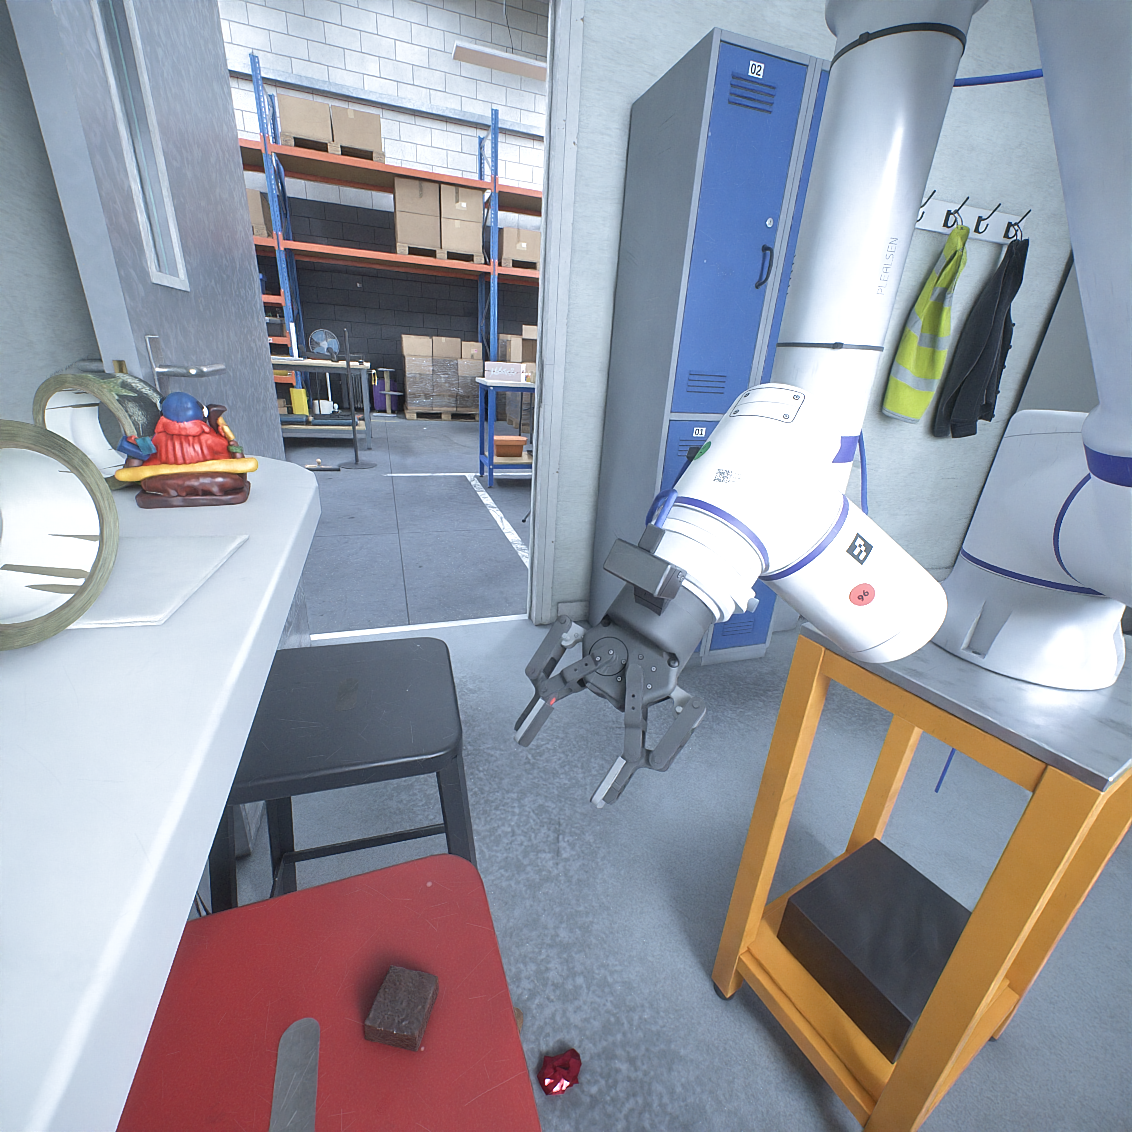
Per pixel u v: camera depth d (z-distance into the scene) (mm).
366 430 5591
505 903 1104
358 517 3456
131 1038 145
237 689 256
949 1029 610
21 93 898
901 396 2272
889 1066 765
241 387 1276
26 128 902
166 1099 316
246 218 1413
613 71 1595
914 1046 650
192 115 1067
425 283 8545
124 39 841
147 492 493
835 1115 828
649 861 1217
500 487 4458
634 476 1776
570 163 1638
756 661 2072
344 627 2120
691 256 1417
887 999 755
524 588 2577
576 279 1780
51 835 171
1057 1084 886
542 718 418
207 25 1198
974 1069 895
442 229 7335
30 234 889
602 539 2079
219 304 1154
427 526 3372
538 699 417
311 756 575
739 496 400
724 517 396
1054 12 337
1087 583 528
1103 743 503
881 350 507
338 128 6601
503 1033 354
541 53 7920
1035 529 561
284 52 7059
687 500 412
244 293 1350
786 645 2208
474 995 373
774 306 1545
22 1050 121
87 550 294
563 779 1433
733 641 2008
